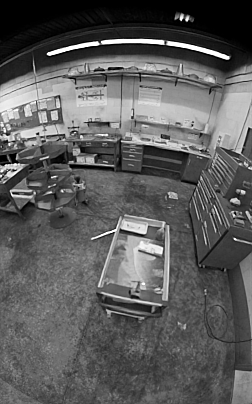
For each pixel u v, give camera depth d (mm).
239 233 1255
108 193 3139
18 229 2405
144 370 1134
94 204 2875
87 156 3663
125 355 1251
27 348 1201
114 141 3146
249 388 740
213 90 2022
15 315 1440
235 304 1484
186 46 1115
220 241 1418
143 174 3807
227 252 1513
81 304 1626
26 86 2576
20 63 1952
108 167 4064
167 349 1276
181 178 3593
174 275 1896
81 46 1389
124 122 3266
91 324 1474
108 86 2570
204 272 1911
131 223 1405
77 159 3776
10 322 1369
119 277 1049
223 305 1560
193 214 2390
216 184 1750
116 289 988
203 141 3054
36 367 1073
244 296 1361
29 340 1268
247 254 1447
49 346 1259
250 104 1200
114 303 1230
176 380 1027
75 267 1960
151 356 1235
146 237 1305
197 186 2328
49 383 975
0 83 2358
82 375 1083
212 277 1850
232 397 735
